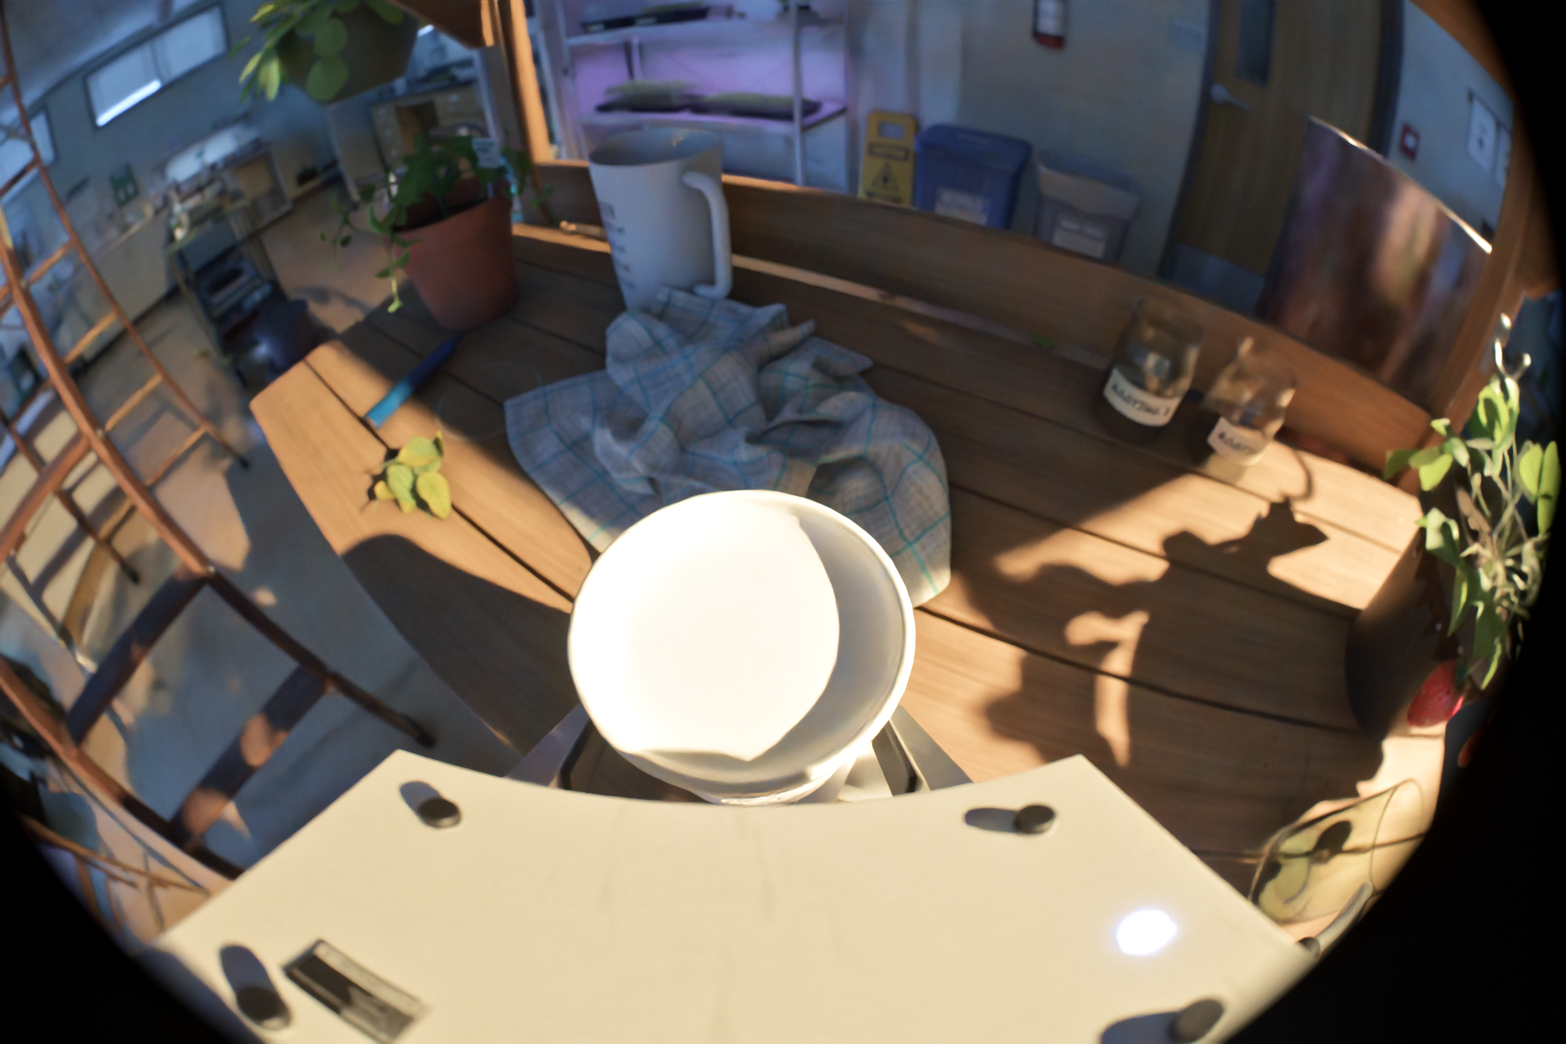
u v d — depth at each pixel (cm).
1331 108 91.9
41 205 173.6
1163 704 17.9
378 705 78.9
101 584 96.5
